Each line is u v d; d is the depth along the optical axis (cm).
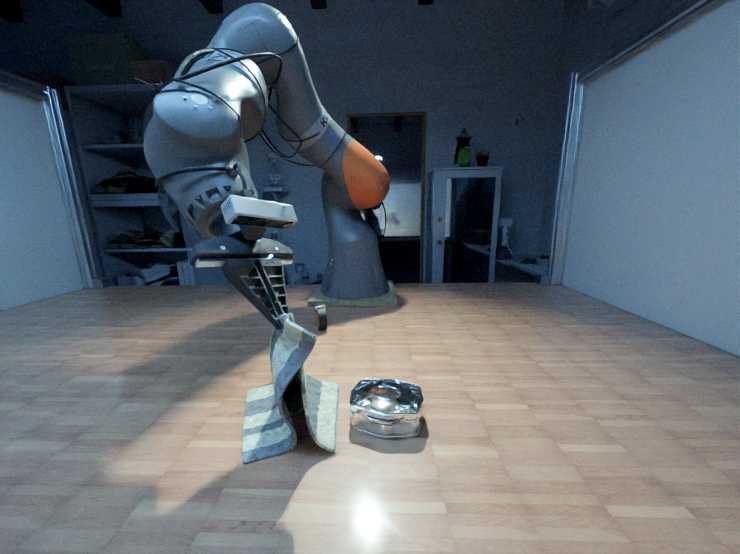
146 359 60.3
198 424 41.5
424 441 37.7
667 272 71.5
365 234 94.4
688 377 50.7
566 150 103.2
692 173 65.6
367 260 94.3
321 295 97.6
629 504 29.3
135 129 210.7
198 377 53.4
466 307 88.7
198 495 31.0
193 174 37.1
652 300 75.5
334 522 28.1
